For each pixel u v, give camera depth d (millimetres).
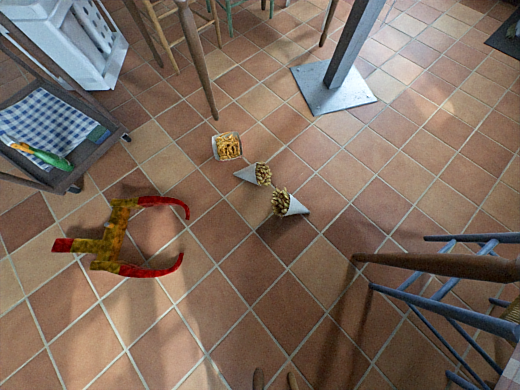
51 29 823
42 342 711
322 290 770
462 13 1427
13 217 879
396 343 708
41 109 935
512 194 915
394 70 1215
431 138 1030
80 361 690
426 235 847
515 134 1039
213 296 763
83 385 666
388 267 801
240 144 969
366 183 939
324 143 1020
